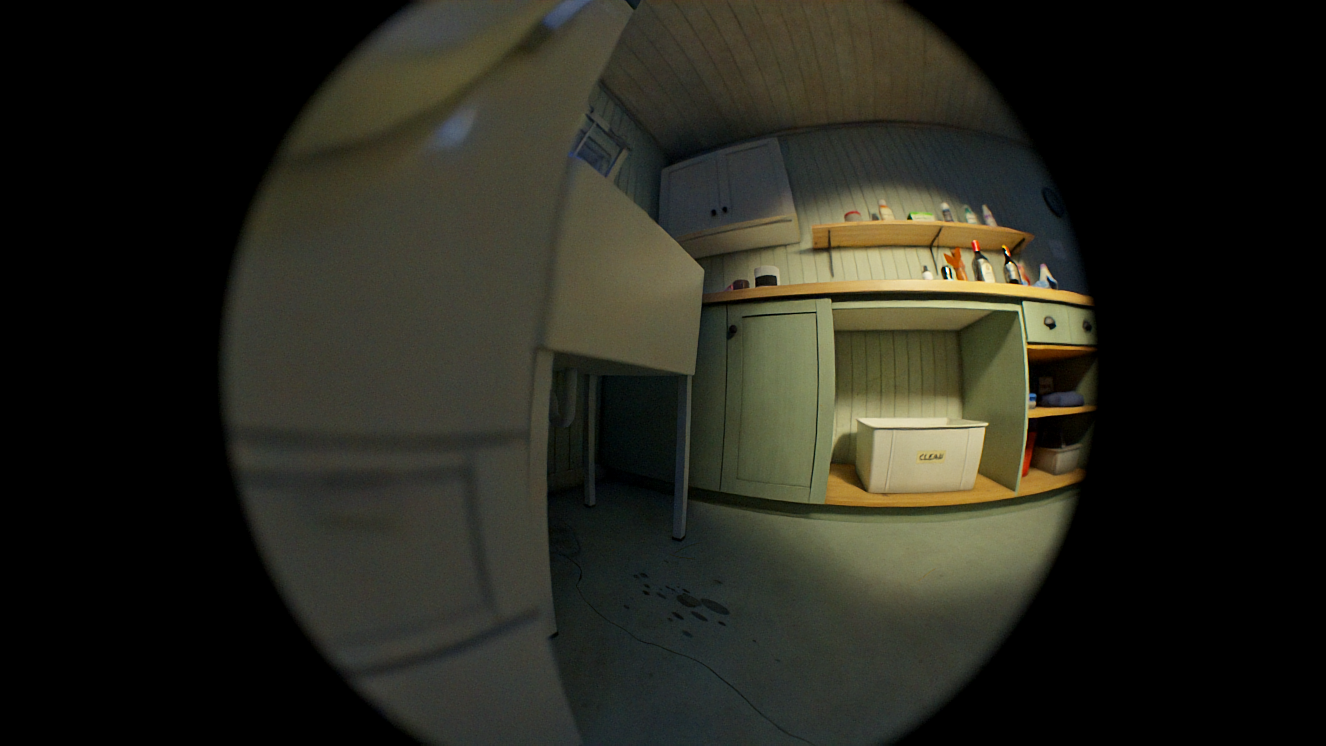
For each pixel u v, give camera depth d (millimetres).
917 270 1061
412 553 74
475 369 115
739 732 135
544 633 126
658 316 616
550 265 367
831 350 839
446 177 88
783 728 124
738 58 947
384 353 76
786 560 615
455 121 81
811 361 883
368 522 60
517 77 102
